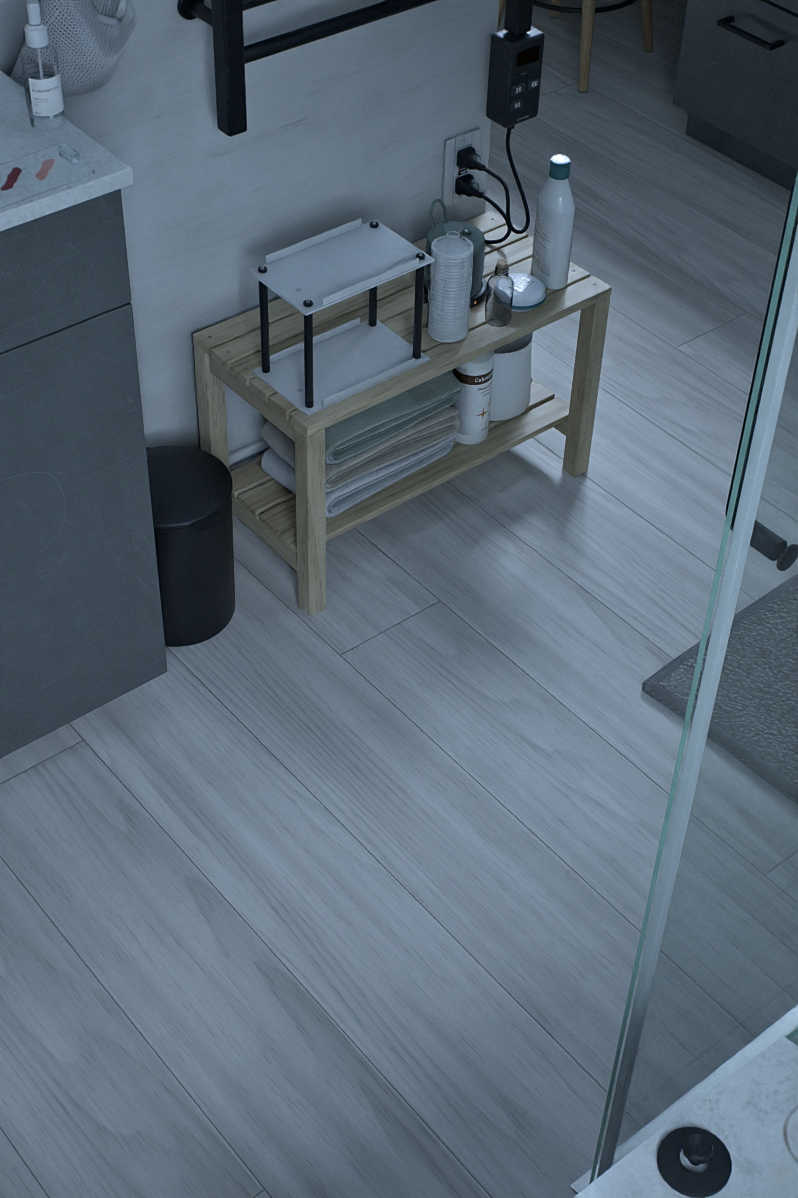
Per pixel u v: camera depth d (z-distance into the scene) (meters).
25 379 1.922
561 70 3.909
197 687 2.467
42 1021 2.058
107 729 2.404
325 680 2.484
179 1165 1.927
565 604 2.613
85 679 2.272
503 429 2.748
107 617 2.232
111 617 2.237
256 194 2.438
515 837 2.281
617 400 2.996
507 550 2.700
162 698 2.450
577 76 3.889
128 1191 1.903
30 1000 2.079
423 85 2.529
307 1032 2.056
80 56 2.124
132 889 2.204
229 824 2.285
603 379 3.040
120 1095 1.989
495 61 2.483
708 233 3.408
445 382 2.592
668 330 3.157
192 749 2.381
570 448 2.809
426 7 2.447
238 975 2.112
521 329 2.517
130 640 2.287
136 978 2.106
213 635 2.537
